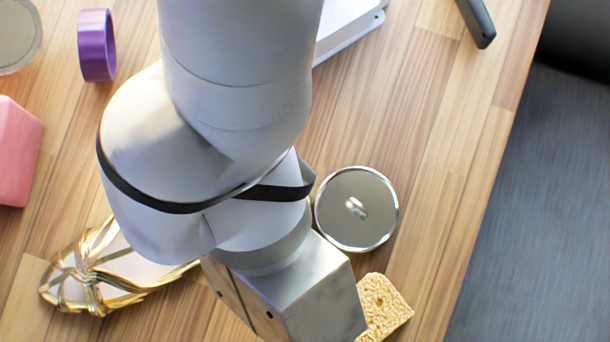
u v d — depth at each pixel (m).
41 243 0.919
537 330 1.113
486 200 0.937
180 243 0.617
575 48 1.234
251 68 0.478
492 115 0.945
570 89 1.169
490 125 0.944
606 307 1.124
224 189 0.575
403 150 0.939
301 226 0.705
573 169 1.145
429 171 0.938
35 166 0.925
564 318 1.116
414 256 0.930
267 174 0.607
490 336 1.115
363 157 0.937
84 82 0.934
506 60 0.950
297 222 0.699
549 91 1.164
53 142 0.928
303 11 0.460
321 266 0.718
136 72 0.936
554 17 1.156
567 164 1.146
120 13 0.941
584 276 1.124
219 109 0.519
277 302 0.705
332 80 0.942
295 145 0.935
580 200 1.142
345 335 0.762
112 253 0.866
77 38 0.873
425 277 0.929
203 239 0.649
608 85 1.248
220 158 0.557
